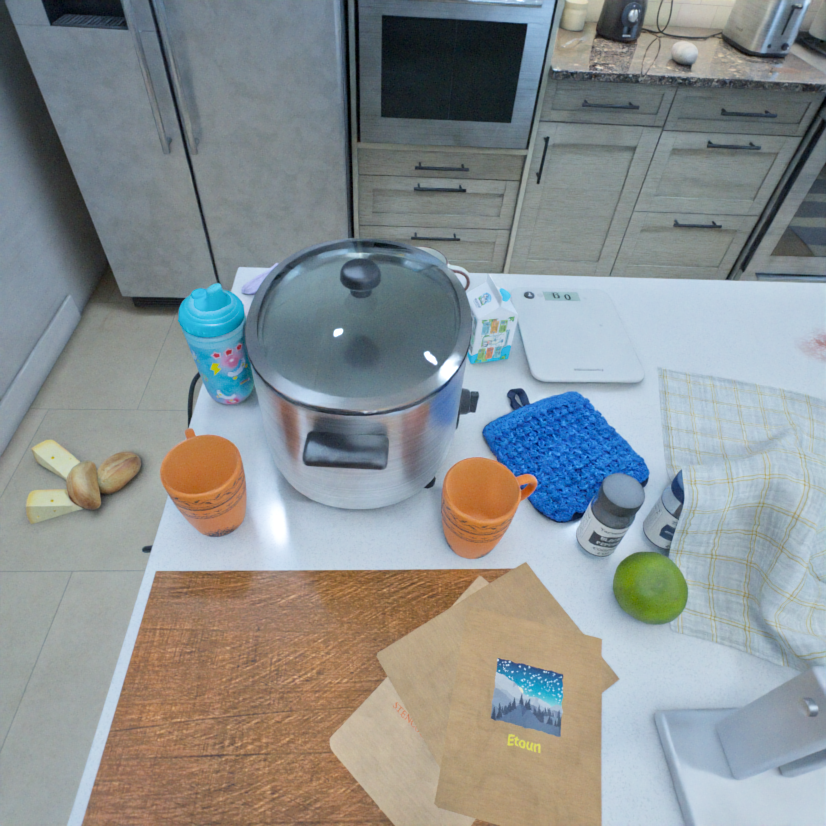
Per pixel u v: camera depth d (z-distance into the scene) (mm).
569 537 640
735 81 1842
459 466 587
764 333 919
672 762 481
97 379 2017
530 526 647
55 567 1532
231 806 452
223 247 2044
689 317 937
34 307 1953
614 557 626
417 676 526
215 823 444
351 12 1693
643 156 2064
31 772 1215
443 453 644
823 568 590
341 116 1732
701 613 586
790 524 535
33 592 1482
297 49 1591
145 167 1819
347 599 575
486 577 600
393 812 454
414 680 523
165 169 1826
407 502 659
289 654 535
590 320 886
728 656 558
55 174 2071
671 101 1927
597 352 834
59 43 1558
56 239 2082
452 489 608
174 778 463
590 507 587
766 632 570
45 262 2015
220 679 516
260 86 1658
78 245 2235
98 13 1596
